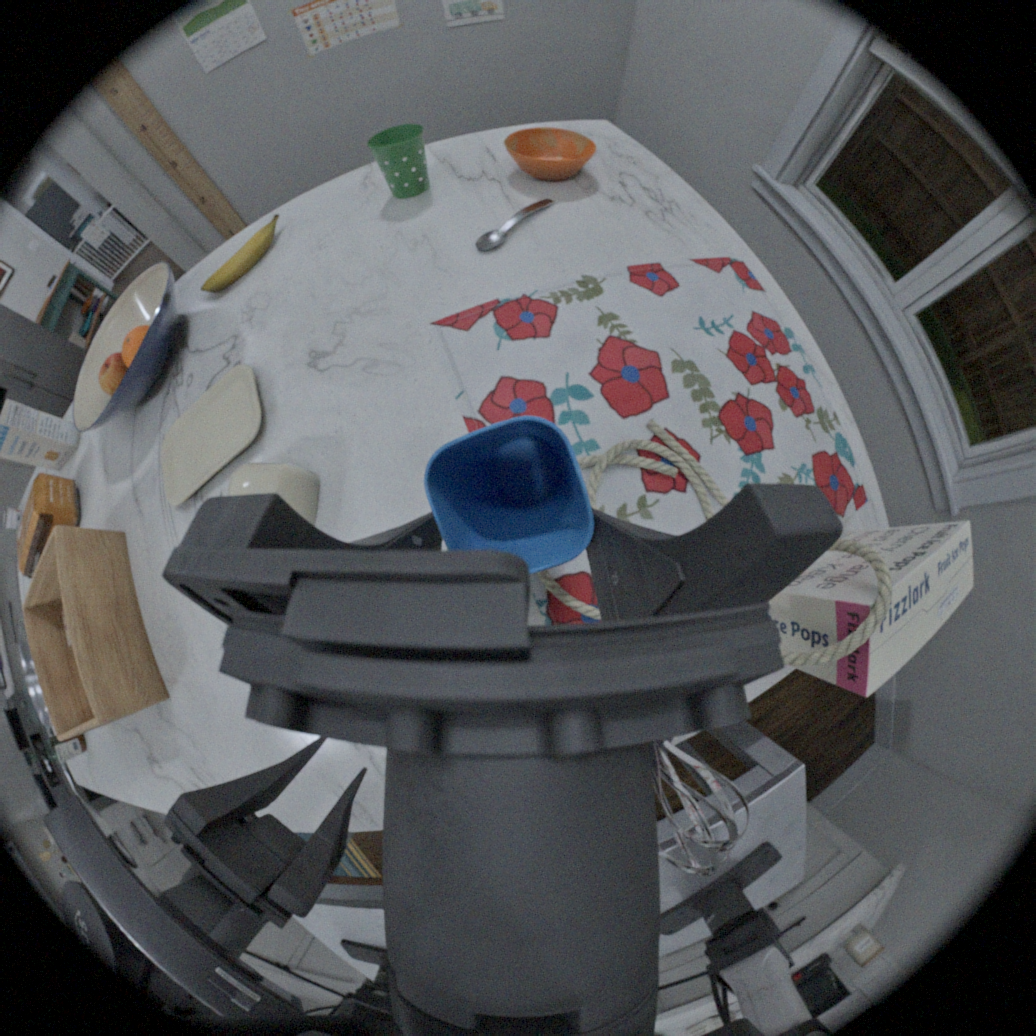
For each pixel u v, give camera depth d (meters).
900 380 0.695
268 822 0.131
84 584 0.206
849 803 0.835
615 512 0.295
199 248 1.043
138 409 0.323
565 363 0.310
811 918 0.271
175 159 0.472
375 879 1.039
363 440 0.306
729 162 0.845
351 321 0.322
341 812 0.142
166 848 0.694
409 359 0.314
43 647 0.188
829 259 0.741
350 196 0.351
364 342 0.318
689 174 1.097
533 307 0.317
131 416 0.323
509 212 0.336
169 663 0.284
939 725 0.598
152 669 0.271
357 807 0.268
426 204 0.342
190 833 0.067
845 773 1.024
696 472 0.293
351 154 1.050
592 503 0.286
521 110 1.072
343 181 0.358
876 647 0.115
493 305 0.318
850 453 0.298
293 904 0.067
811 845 0.543
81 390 0.250
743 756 0.340
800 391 0.306
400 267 0.328
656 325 0.314
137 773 0.260
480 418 0.306
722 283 0.321
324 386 0.314
